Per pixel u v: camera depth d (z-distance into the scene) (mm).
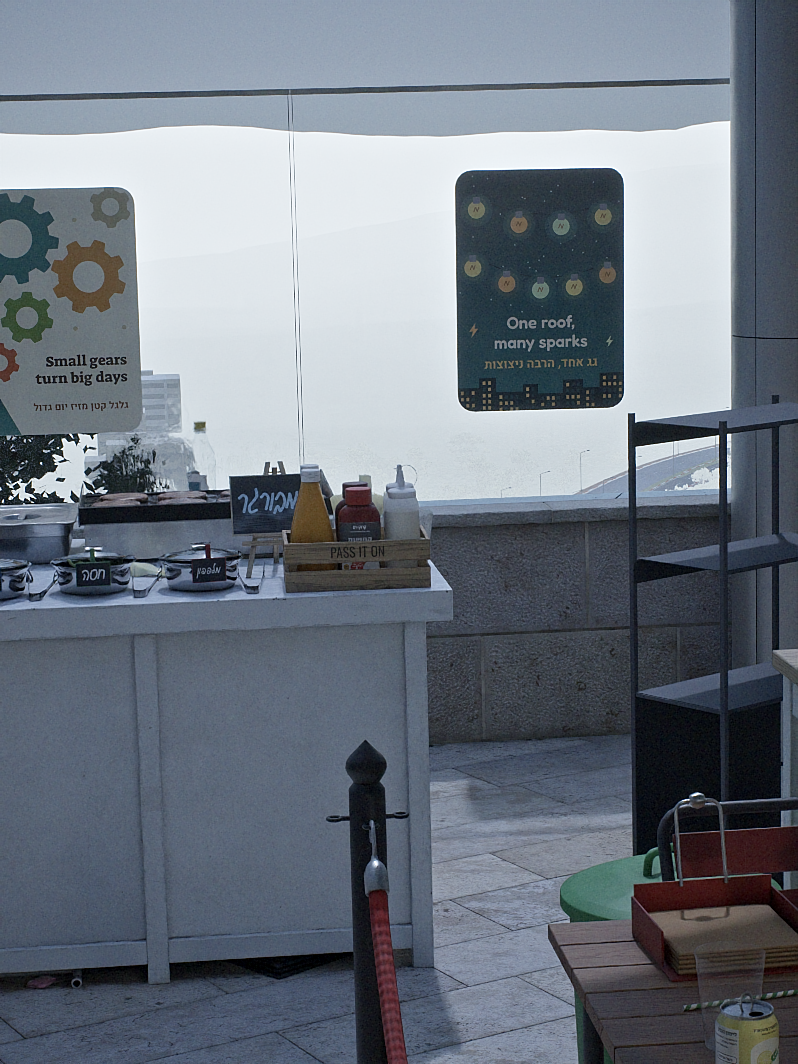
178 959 5068
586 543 7052
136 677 4963
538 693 7105
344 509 5021
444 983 5027
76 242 6893
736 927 2959
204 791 5034
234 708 5013
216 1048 4692
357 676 5031
